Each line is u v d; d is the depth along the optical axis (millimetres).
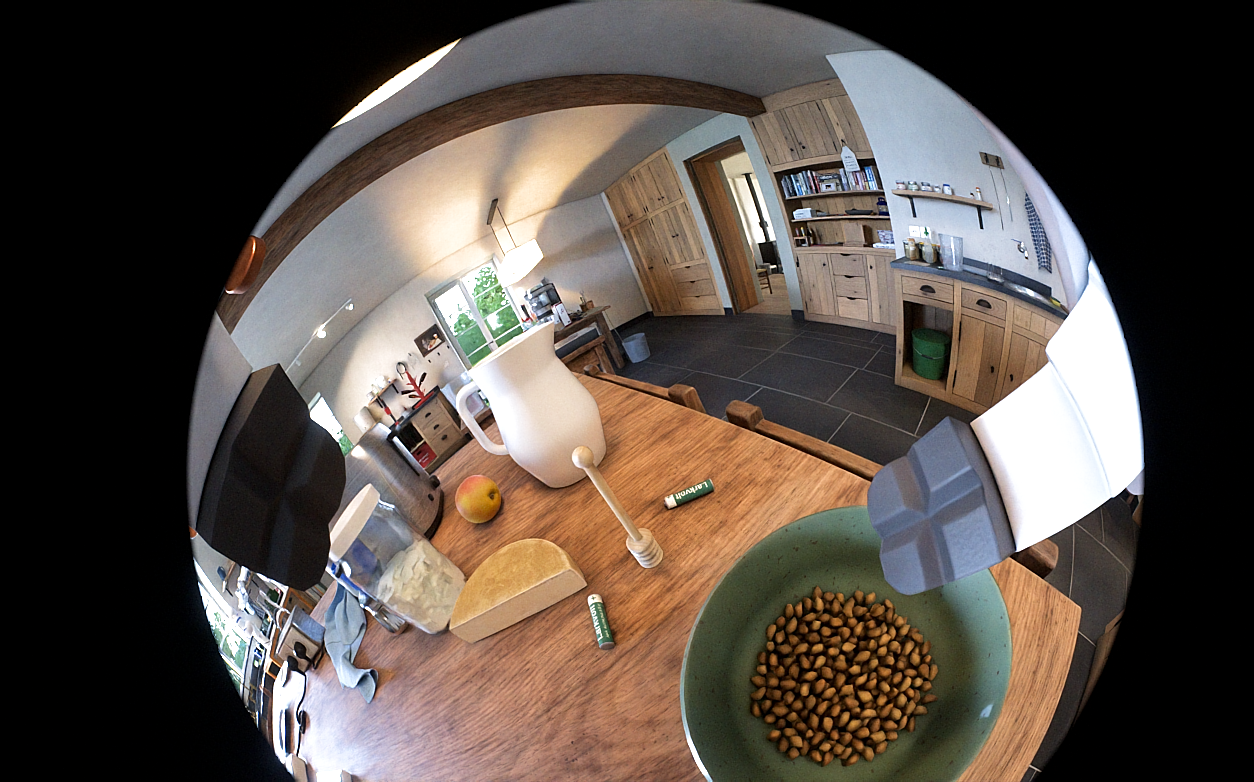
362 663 214
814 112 936
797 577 148
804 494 223
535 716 153
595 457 334
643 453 336
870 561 135
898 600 122
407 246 1703
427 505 372
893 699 88
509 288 3798
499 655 198
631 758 121
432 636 229
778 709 106
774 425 323
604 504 295
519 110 616
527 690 170
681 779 106
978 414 1153
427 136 408
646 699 150
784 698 110
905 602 118
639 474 311
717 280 3495
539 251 2493
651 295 4792
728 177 4552
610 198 3564
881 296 1990
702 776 105
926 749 52
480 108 442
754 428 340
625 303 4881
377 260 1455
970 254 818
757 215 5506
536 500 342
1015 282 613
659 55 452
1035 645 54
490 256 3328
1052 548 79
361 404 2838
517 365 245
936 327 1408
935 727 59
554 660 185
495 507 331
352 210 561
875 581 134
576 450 161
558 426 283
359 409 2838
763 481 248
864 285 2059
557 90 569
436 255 2516
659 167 2548
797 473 241
